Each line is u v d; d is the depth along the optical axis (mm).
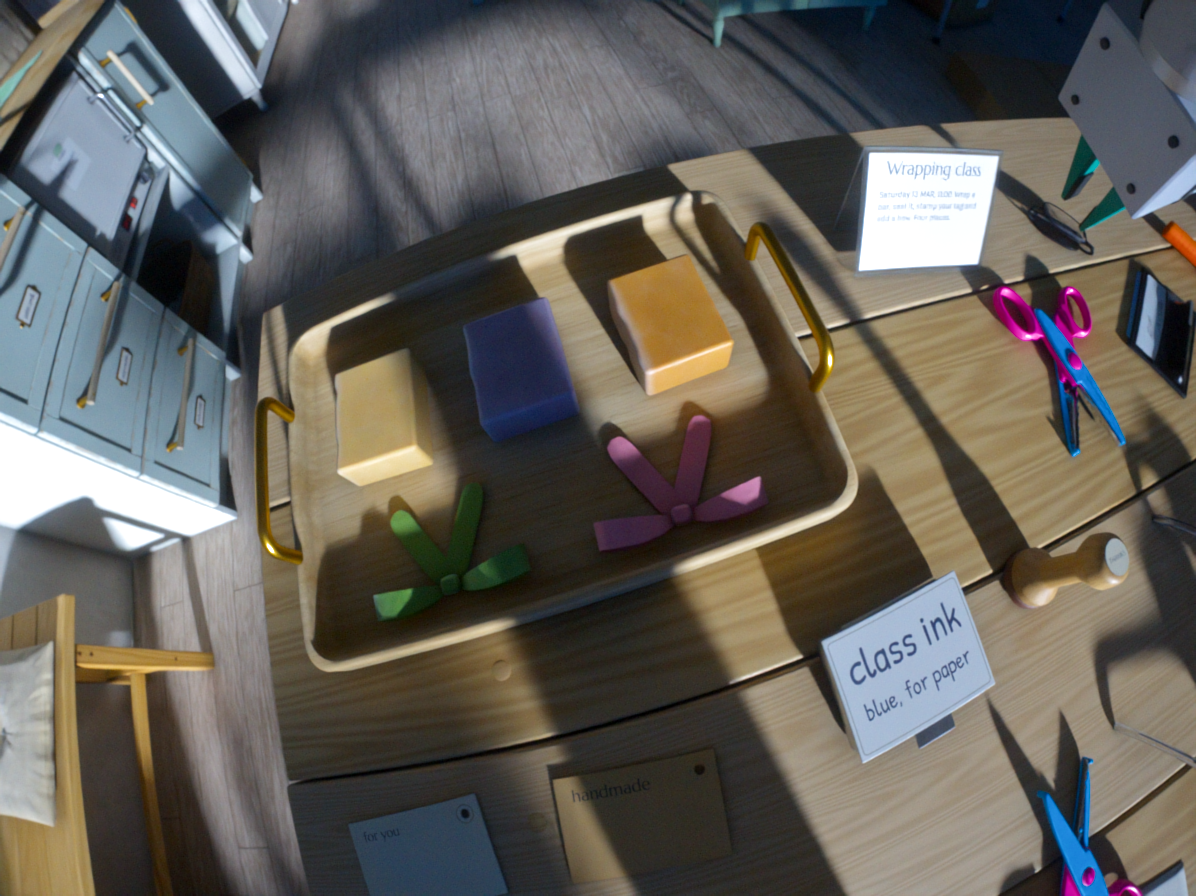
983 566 235
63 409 657
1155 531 219
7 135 516
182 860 898
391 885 224
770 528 235
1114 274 274
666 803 224
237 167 1355
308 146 1591
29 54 654
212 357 1140
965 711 215
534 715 247
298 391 302
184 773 966
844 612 241
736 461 265
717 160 339
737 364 282
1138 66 130
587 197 341
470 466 284
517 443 284
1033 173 309
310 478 292
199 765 969
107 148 802
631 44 1521
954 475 252
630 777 230
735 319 290
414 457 270
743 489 247
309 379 317
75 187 713
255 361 1292
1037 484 242
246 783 947
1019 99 1150
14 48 670
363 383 278
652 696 243
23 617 673
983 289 286
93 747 859
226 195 1282
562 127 1403
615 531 249
